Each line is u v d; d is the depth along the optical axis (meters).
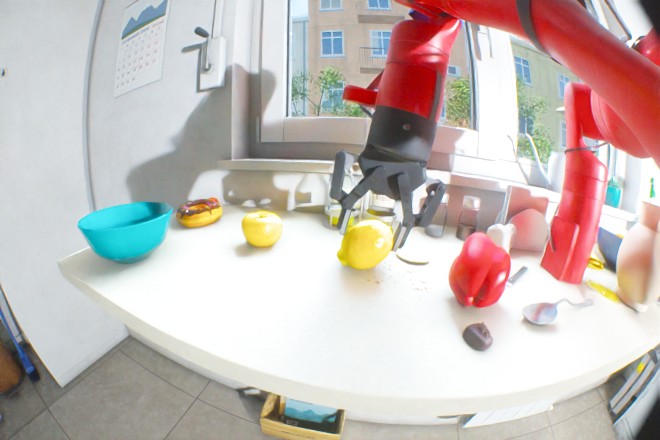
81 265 0.266
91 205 0.918
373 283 0.264
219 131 0.600
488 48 0.367
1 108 0.369
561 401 0.352
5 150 0.436
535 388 0.078
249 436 0.670
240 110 0.614
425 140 0.203
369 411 0.128
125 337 1.114
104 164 0.816
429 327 0.180
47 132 0.613
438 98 0.184
